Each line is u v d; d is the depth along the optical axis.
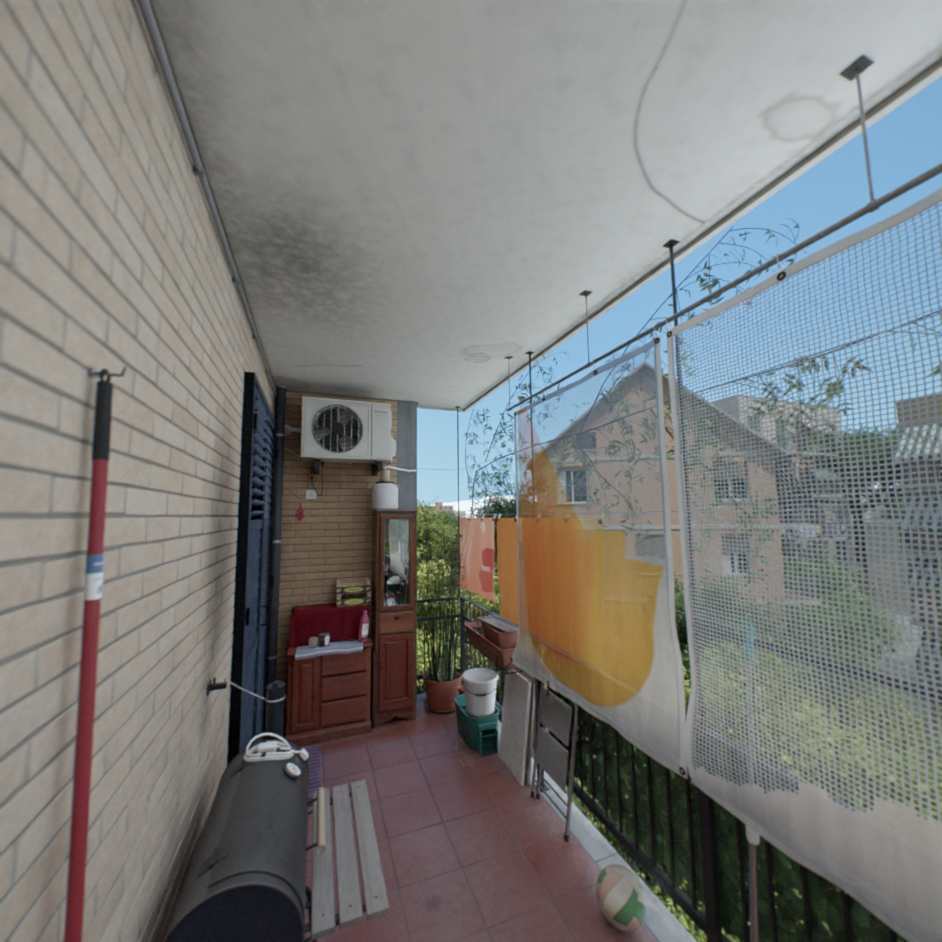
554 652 2.338
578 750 2.376
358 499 3.913
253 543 2.376
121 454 0.851
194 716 1.406
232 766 1.560
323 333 2.617
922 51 1.046
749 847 1.308
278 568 3.518
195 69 1.068
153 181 0.966
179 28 0.978
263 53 1.033
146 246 0.937
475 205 1.549
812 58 1.059
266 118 1.202
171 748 1.183
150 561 1.004
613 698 1.865
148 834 1.030
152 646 1.028
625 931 1.723
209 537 1.550
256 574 2.515
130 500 0.886
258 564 2.584
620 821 2.013
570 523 2.252
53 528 0.629
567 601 2.245
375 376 3.434
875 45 1.031
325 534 3.781
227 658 1.924
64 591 0.662
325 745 3.202
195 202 1.282
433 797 2.600
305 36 0.998
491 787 2.687
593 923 1.788
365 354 2.965
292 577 3.648
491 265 1.923
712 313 1.468
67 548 0.666
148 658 1.004
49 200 0.602
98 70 0.721
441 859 2.129
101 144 0.738
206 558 1.514
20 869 0.576
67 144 0.645
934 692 0.915
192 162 1.244
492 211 1.581
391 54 1.039
